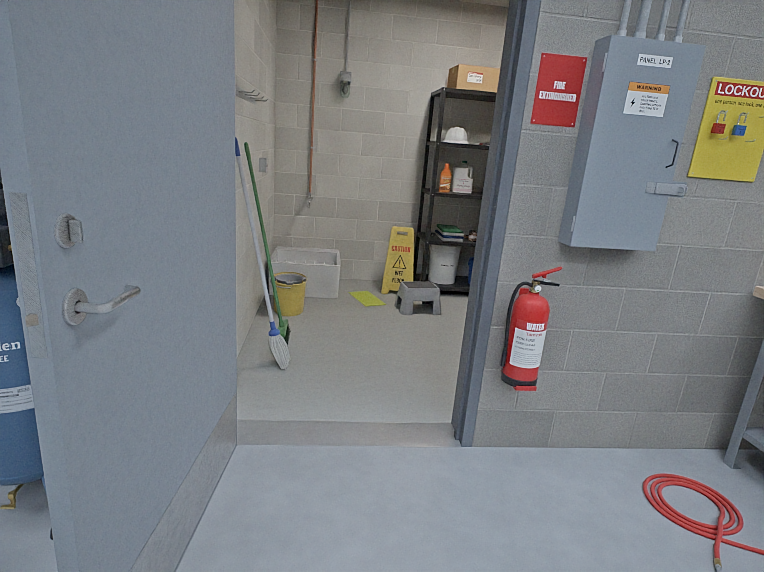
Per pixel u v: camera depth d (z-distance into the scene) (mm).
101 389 978
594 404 2238
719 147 1927
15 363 1420
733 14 1791
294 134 4403
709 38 1807
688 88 1746
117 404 1047
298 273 3928
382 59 4290
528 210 1935
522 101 1809
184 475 1487
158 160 1151
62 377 849
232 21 1608
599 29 1761
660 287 2093
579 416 2249
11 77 692
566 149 1878
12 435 1471
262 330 3389
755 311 2175
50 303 802
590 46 1775
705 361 2228
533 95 1806
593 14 1744
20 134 715
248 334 3302
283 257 4584
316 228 4674
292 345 3183
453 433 2330
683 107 1765
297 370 2845
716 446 2380
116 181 974
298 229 4660
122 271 1024
